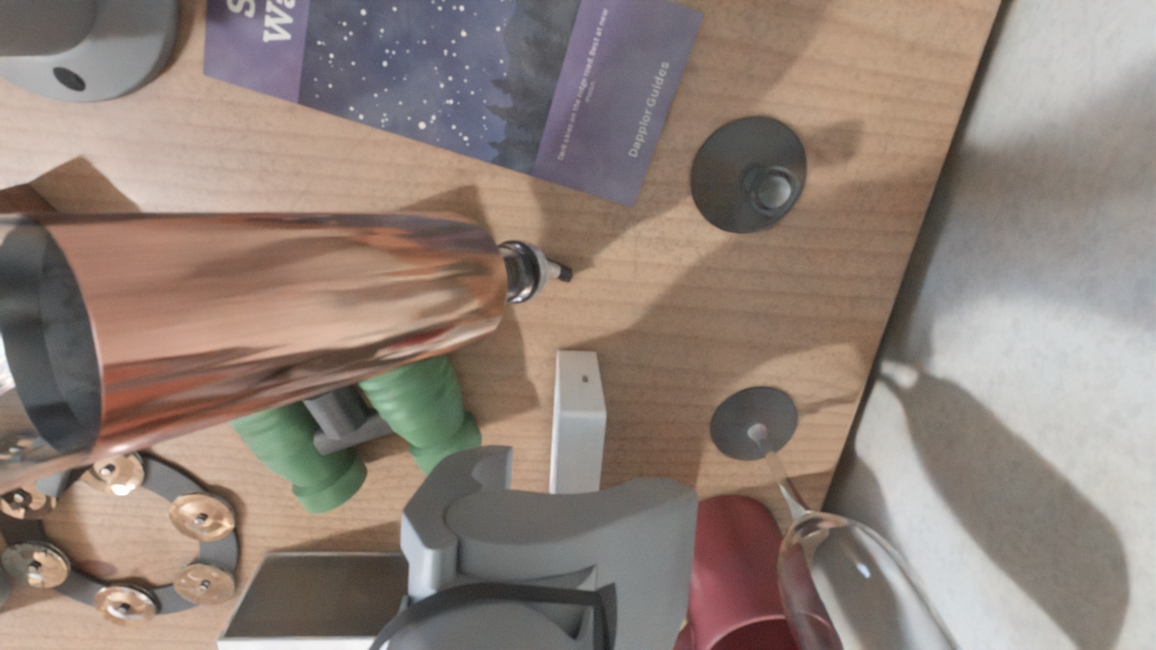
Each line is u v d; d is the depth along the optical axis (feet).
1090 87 0.844
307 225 0.590
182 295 0.455
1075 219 0.853
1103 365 0.797
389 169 1.011
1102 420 0.793
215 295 0.475
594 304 1.135
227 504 1.278
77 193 1.004
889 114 1.010
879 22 0.948
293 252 0.549
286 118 0.969
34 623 1.420
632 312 1.145
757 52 0.959
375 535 1.353
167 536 1.327
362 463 1.198
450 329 0.727
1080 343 0.832
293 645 1.165
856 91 0.992
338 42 0.922
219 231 0.511
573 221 1.064
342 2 0.899
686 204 1.060
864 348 1.203
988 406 0.987
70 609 1.407
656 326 1.161
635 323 1.156
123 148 0.977
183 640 1.468
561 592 0.585
